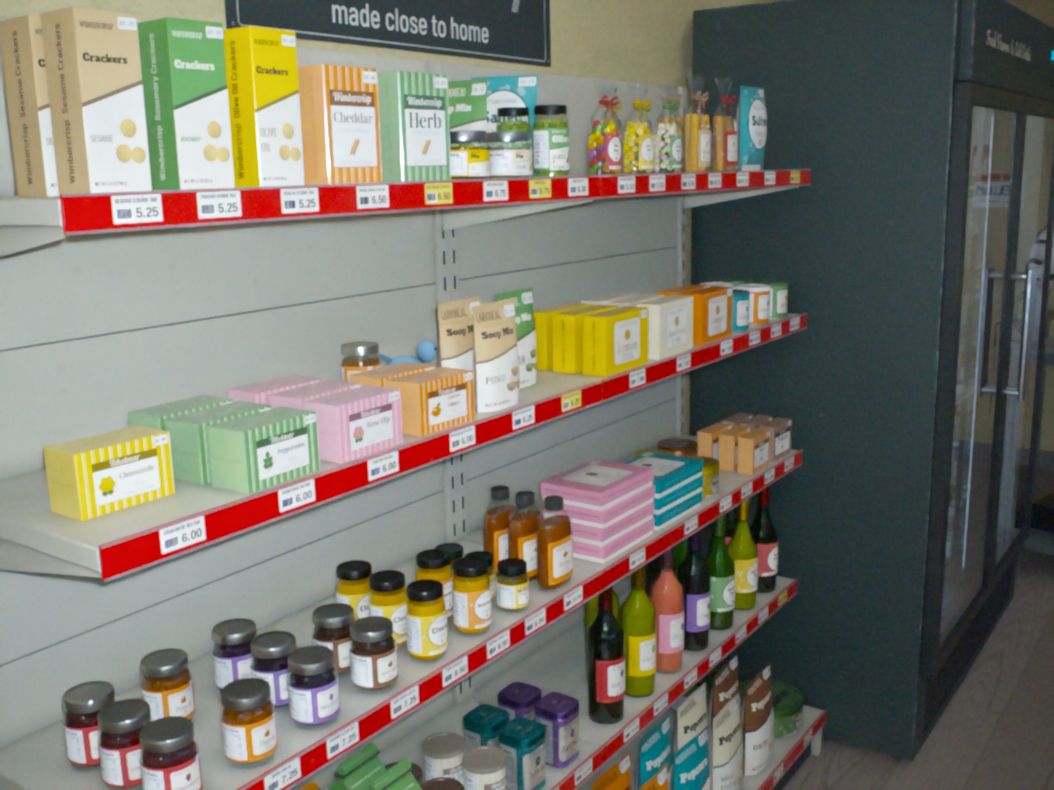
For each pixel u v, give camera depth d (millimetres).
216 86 1168
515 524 1879
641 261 2670
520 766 1856
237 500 1230
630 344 1991
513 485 2307
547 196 1682
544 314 1982
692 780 2250
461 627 1694
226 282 1619
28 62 1078
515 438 2295
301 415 1328
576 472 2106
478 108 1794
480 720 1914
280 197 1236
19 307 1352
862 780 2759
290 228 1713
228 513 1220
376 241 1879
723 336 2330
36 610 1413
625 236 2592
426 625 1591
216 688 1539
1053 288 5321
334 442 1390
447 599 1734
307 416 1336
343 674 1576
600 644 2076
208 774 1316
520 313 1832
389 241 1907
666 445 2547
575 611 2579
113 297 1462
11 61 1097
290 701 1422
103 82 1057
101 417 1466
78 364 1429
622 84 2508
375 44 1892
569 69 2411
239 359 1655
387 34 1914
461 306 1716
